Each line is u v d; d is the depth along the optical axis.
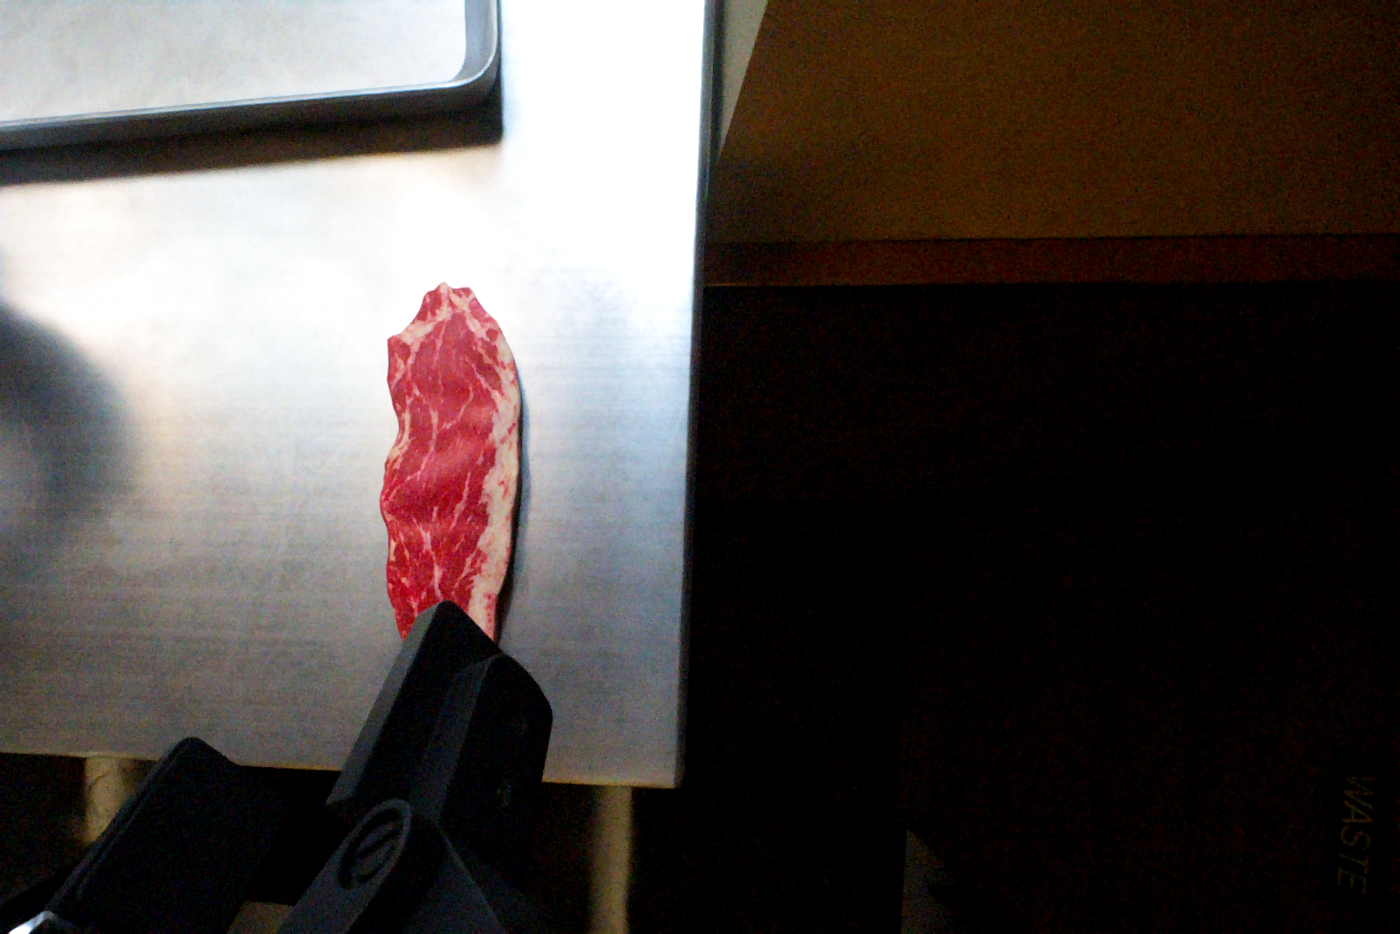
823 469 0.707
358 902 0.063
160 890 0.125
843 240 0.243
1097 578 0.647
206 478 0.207
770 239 0.244
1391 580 0.408
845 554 1.136
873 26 0.147
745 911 1.179
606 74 0.191
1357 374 0.340
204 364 0.206
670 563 0.197
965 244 0.240
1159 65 0.156
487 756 0.086
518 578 0.201
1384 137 0.179
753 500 1.047
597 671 0.200
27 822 1.288
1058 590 0.701
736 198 0.217
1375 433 0.471
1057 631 0.700
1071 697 0.677
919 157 0.193
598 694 0.200
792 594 1.146
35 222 0.208
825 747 1.154
